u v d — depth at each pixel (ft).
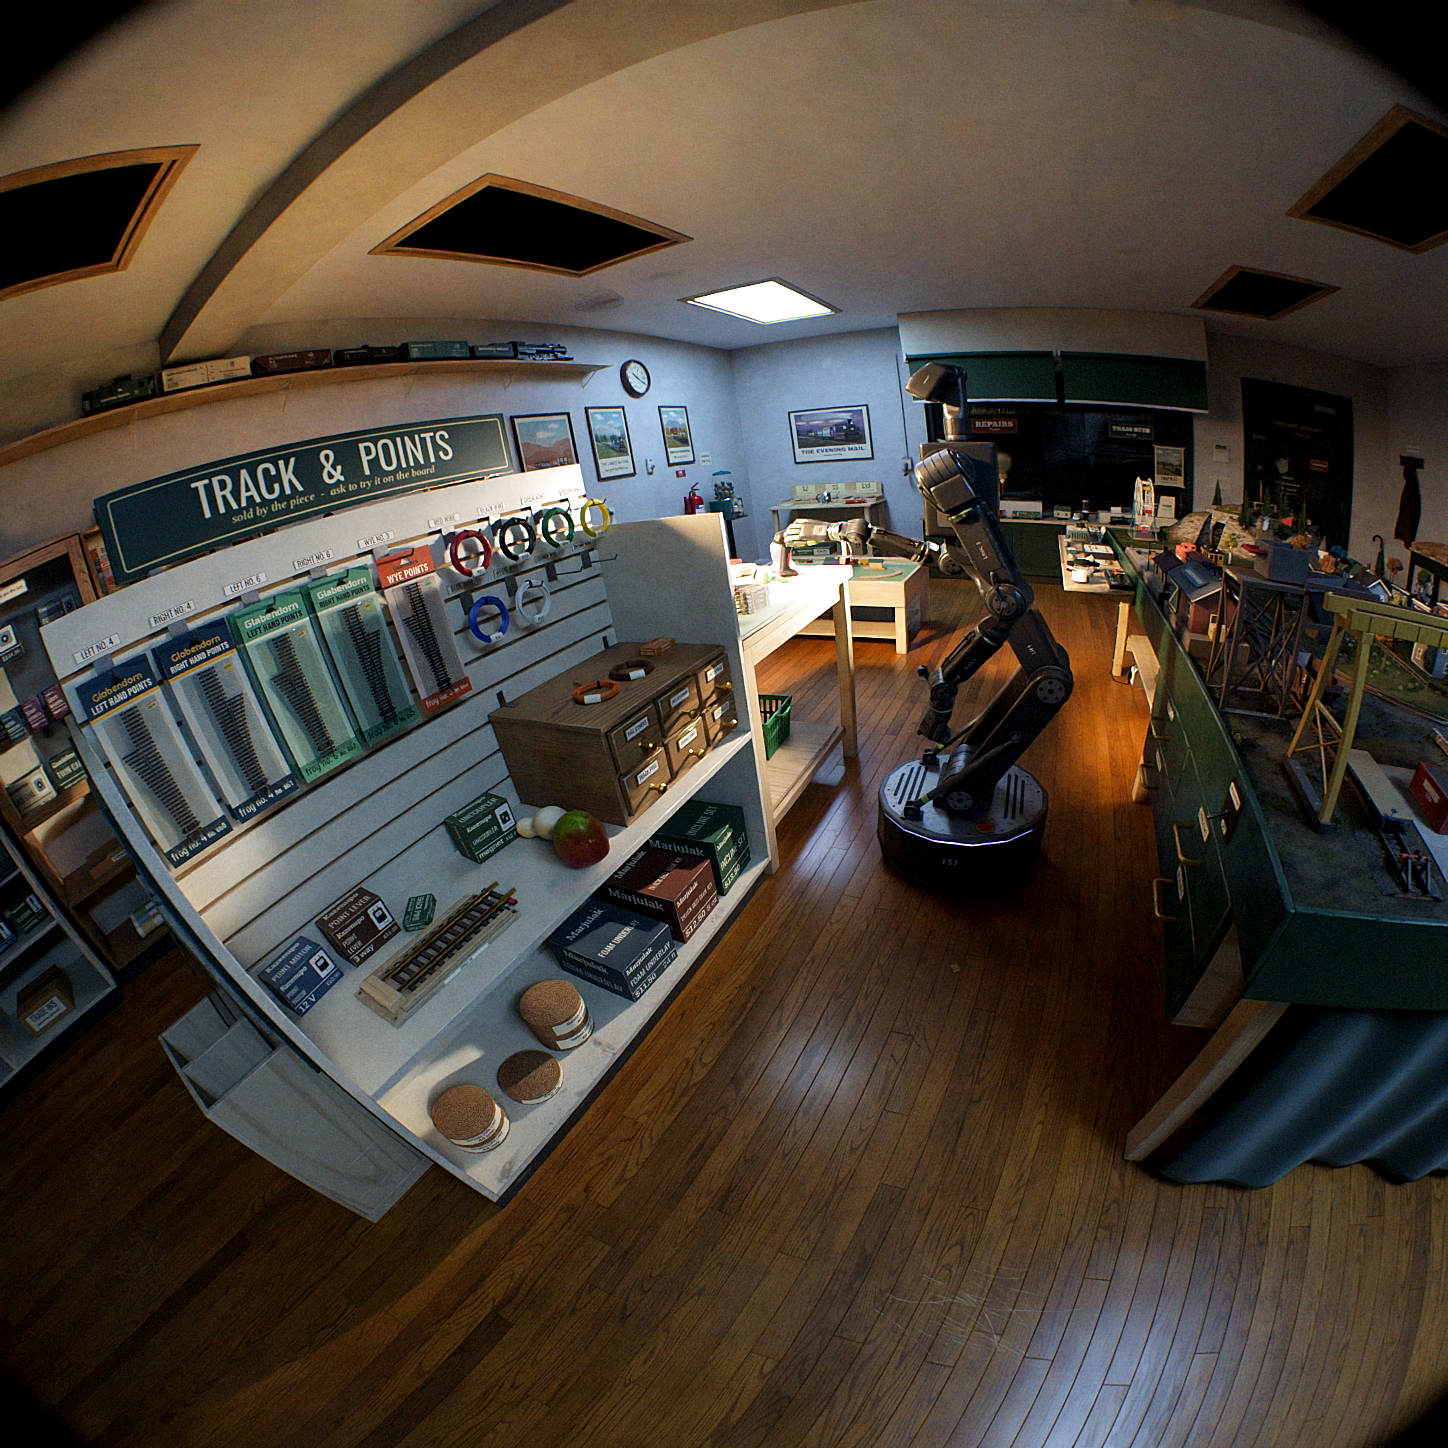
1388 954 1.269
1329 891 1.493
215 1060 2.495
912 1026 4.310
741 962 5.214
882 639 12.574
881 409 16.586
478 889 3.656
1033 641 4.422
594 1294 2.563
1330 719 1.769
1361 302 4.462
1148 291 8.316
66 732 4.950
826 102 3.140
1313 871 1.603
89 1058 3.864
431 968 2.947
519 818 4.386
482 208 4.726
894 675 10.703
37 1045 3.485
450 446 3.673
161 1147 3.115
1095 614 12.894
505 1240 2.916
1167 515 13.281
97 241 1.755
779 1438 1.551
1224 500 12.976
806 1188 3.204
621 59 1.937
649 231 6.552
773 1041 4.390
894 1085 3.851
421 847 3.803
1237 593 4.807
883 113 3.294
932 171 4.640
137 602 1.990
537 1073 3.787
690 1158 3.514
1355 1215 1.556
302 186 2.530
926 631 12.770
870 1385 1.830
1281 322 7.592
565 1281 2.647
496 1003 4.541
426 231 4.922
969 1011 4.331
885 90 2.820
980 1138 3.306
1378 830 1.609
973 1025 4.200
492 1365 2.002
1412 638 1.329
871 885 5.903
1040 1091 3.524
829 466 18.423
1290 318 7.079
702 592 4.692
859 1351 2.066
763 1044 4.375
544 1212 3.139
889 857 5.876
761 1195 3.196
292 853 2.959
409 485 3.478
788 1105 3.837
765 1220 3.019
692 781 4.569
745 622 5.206
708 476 17.699
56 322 2.486
